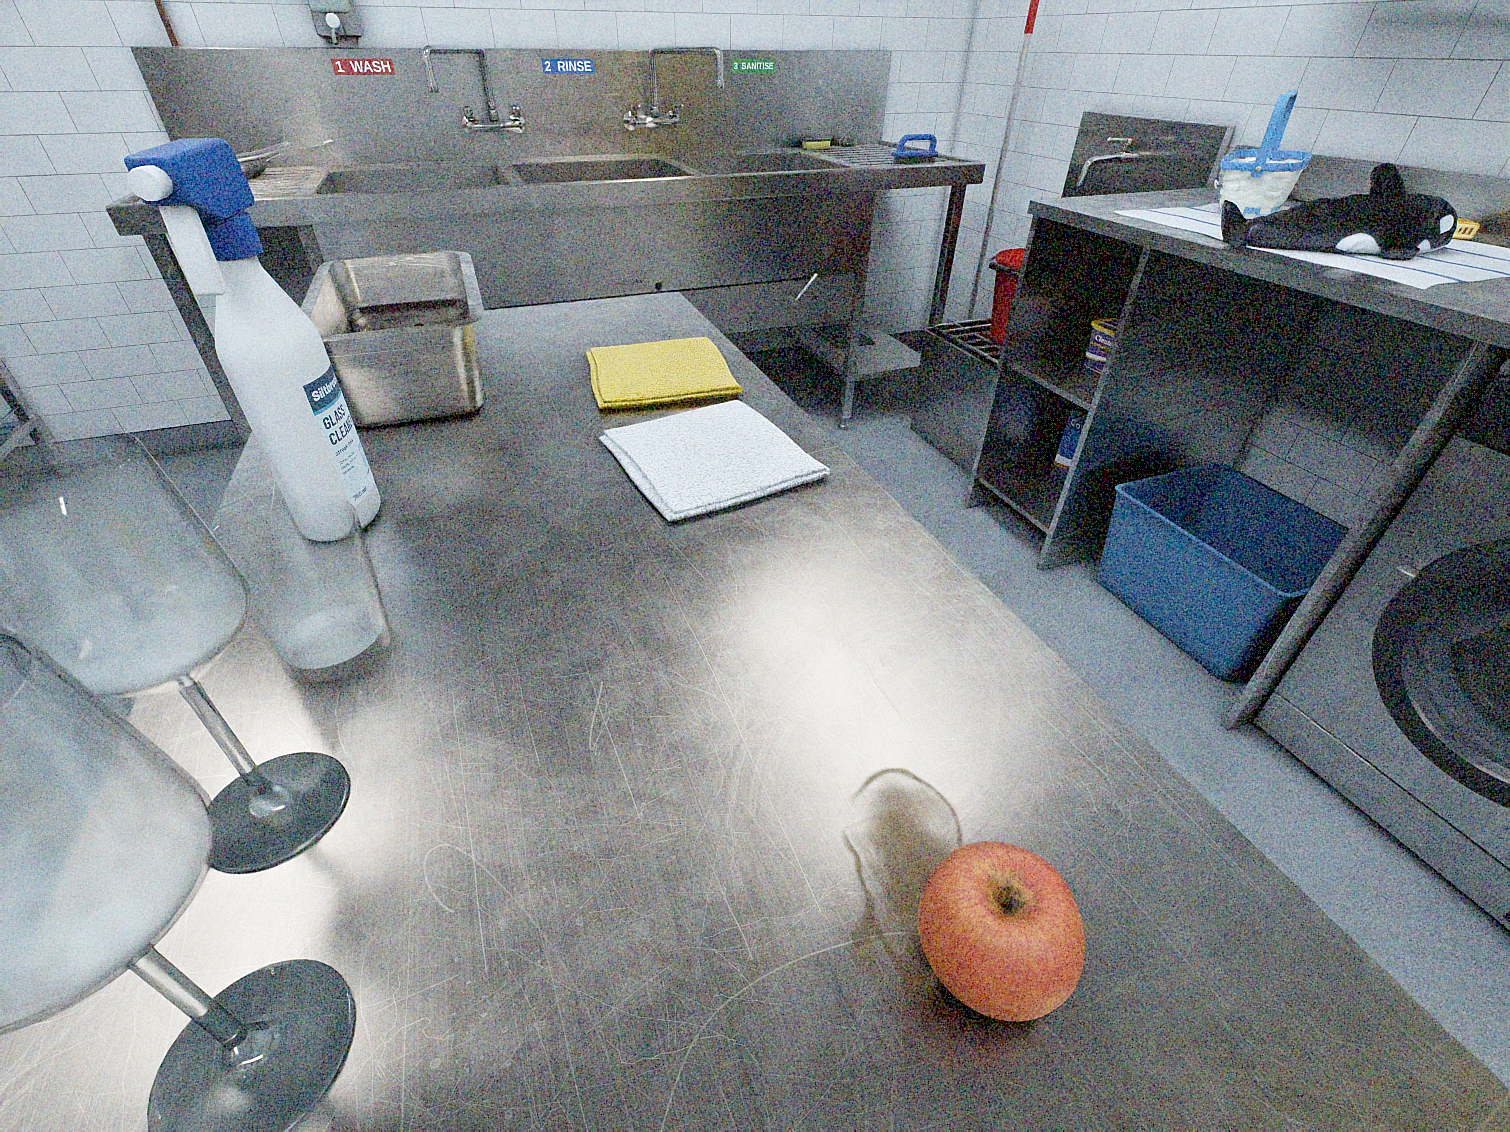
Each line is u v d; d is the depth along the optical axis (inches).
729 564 20.58
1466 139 56.72
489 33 85.15
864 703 16.27
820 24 97.20
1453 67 56.55
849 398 103.86
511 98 88.80
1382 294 42.88
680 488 23.13
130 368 91.74
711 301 87.53
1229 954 11.81
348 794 14.22
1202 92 75.32
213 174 16.19
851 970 11.57
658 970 11.55
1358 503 69.61
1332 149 65.41
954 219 93.11
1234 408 74.00
